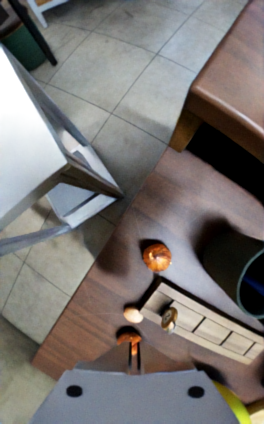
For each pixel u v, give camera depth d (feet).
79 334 0.778
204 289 0.727
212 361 0.726
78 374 0.204
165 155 0.733
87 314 0.772
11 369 2.916
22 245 1.865
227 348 0.650
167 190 0.735
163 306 0.671
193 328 0.662
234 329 0.646
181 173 0.729
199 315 0.660
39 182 0.833
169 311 0.614
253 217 0.704
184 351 0.737
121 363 0.279
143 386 0.182
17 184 0.844
